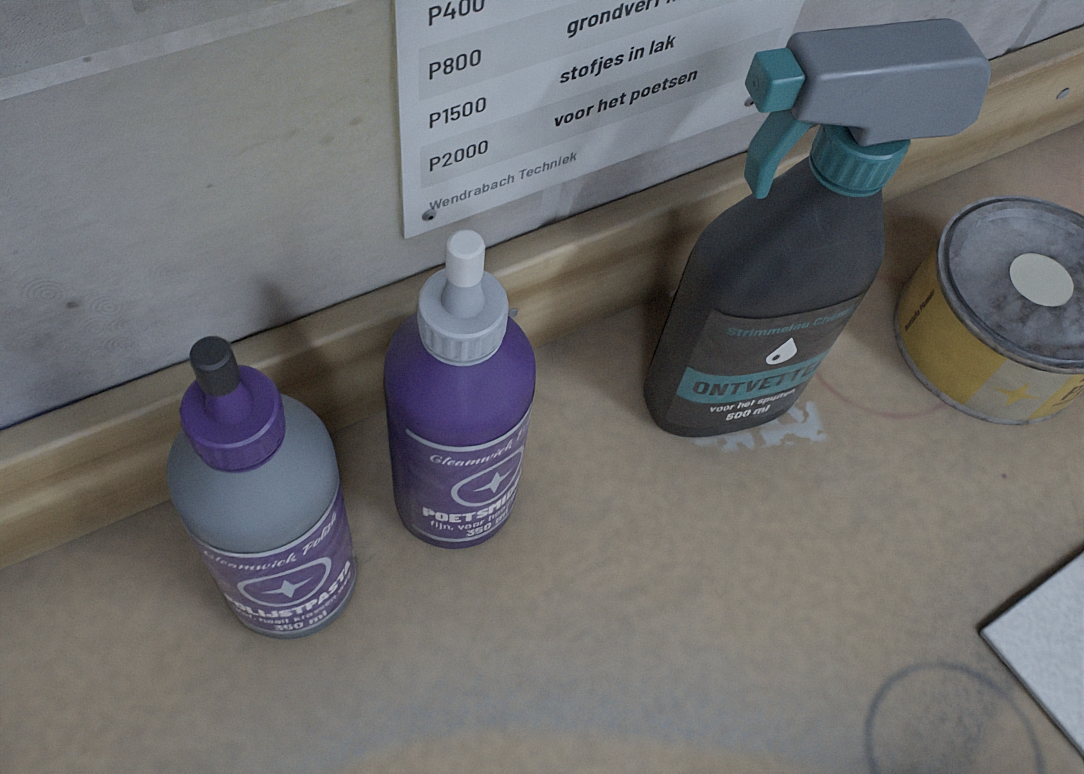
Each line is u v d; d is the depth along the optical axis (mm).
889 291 621
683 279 473
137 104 332
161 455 473
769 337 467
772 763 474
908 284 604
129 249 385
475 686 479
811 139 555
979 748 486
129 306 411
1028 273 557
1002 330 532
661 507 535
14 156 325
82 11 297
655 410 549
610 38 416
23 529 466
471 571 508
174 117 344
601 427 555
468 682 480
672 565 519
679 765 470
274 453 355
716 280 441
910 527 542
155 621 481
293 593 424
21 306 381
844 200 408
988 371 547
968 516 548
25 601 481
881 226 435
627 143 484
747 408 532
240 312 450
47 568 489
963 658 508
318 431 384
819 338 485
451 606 498
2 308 377
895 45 355
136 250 387
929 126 383
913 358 588
